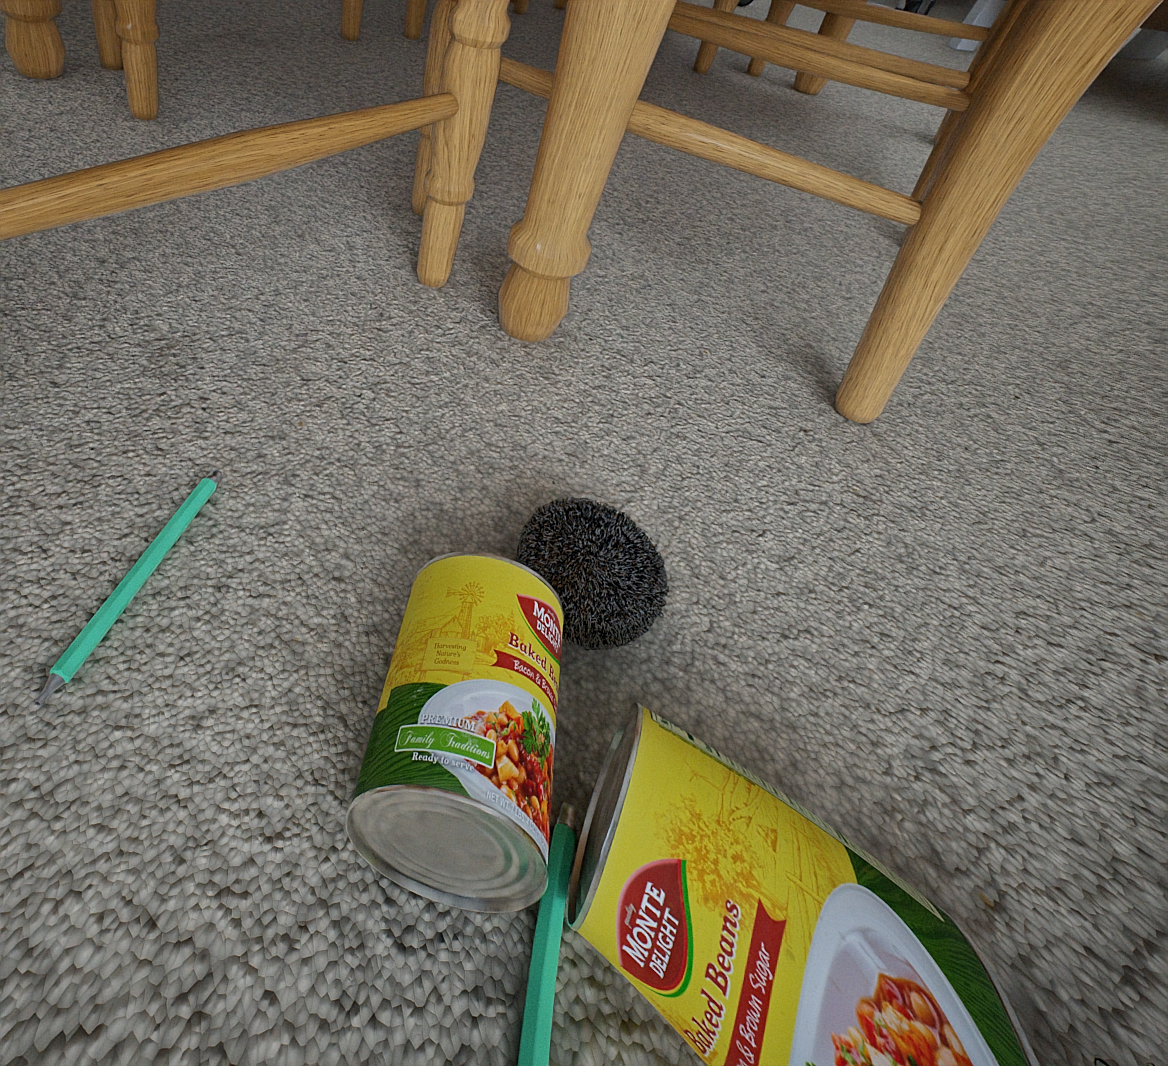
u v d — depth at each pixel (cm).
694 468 52.1
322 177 80.7
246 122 89.5
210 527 41.4
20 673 33.9
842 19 139.3
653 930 25.7
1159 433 66.0
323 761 32.7
